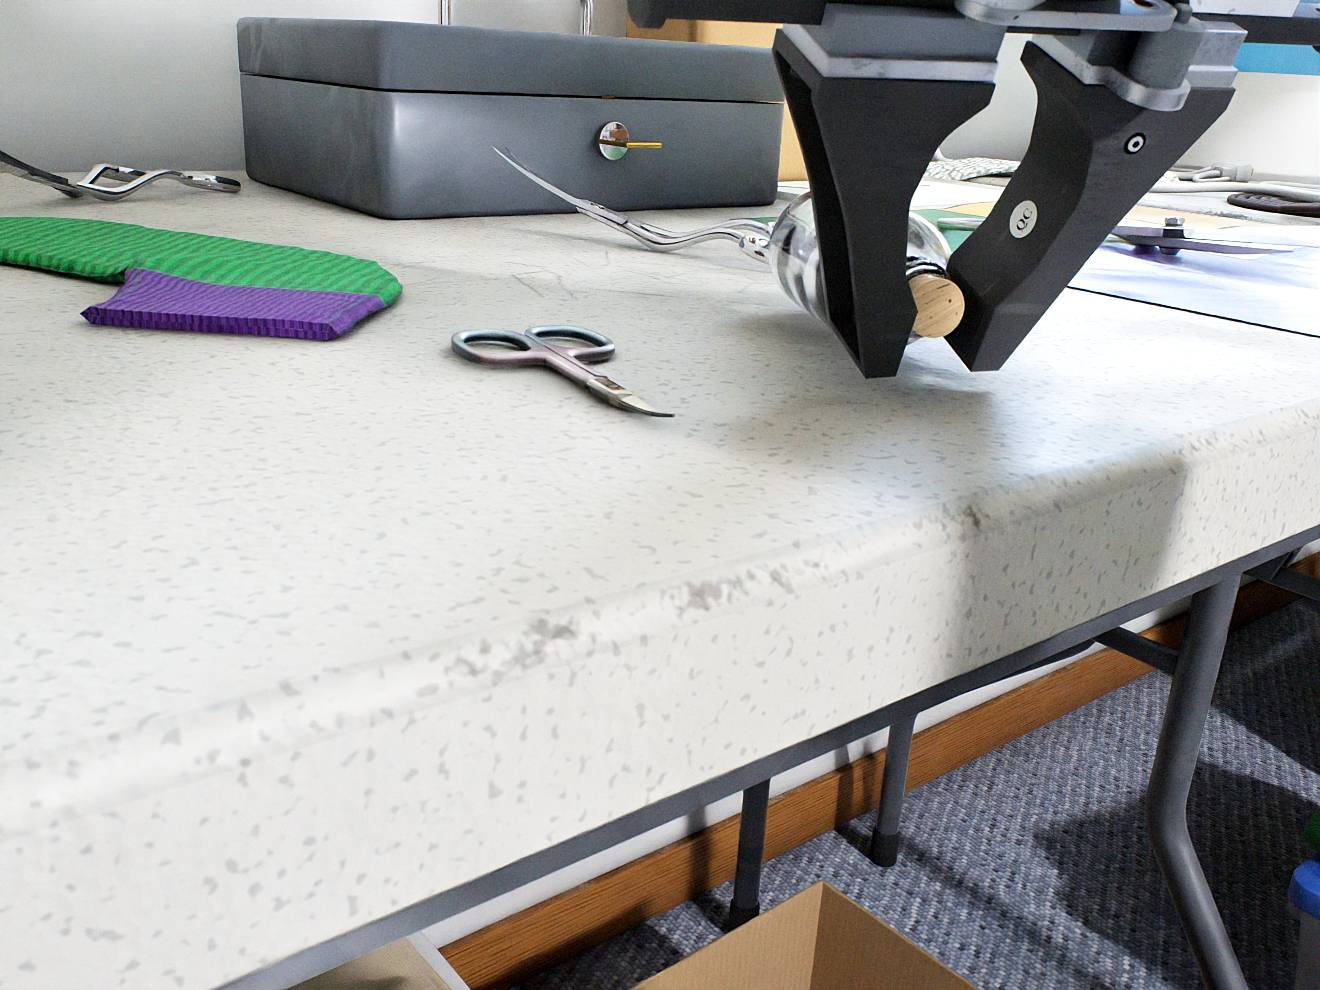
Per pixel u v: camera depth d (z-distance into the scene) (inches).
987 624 9.37
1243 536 11.93
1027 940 47.22
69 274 14.99
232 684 5.81
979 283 11.98
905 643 8.73
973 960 45.98
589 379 11.11
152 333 12.45
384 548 7.48
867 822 54.05
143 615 6.45
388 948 24.21
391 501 8.26
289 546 7.43
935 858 51.84
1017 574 9.42
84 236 16.68
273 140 24.48
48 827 5.07
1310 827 41.42
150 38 26.76
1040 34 10.74
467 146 21.71
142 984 5.60
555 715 6.74
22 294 13.88
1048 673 62.38
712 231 18.90
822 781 51.78
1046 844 53.23
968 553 8.89
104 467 8.58
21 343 11.76
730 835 48.70
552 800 6.93
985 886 50.23
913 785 56.53
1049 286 11.72
